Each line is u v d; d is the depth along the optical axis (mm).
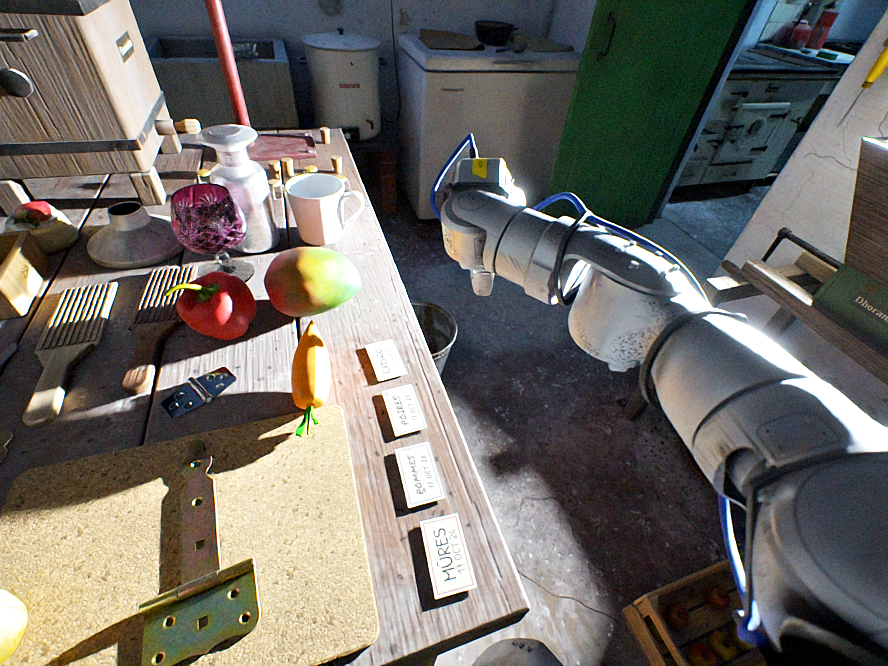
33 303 547
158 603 314
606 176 2149
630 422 1508
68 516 361
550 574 1124
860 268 914
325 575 344
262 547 355
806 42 2821
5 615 283
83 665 292
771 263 1476
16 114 603
